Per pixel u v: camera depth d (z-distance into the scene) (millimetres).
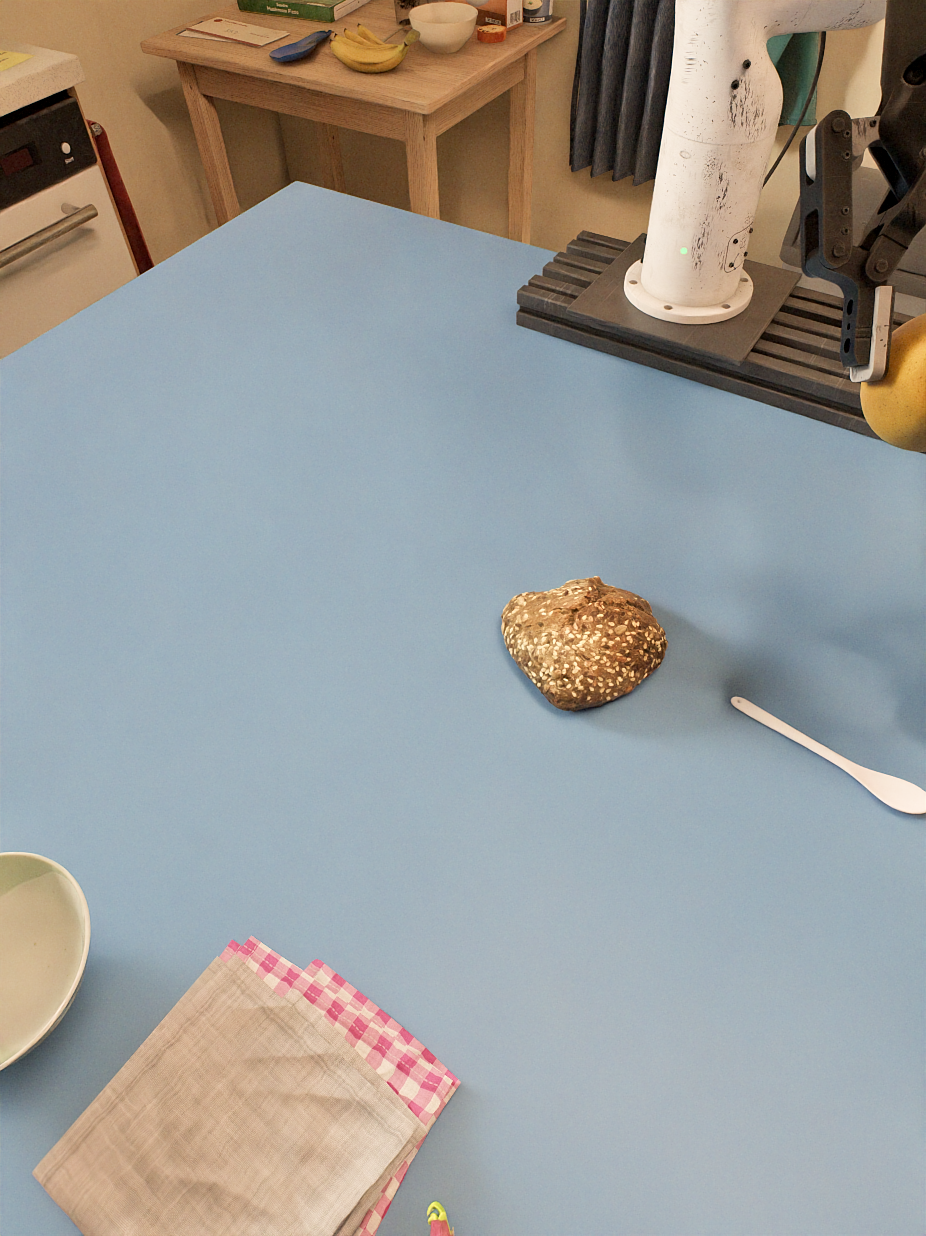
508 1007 448
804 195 351
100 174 1465
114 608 637
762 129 670
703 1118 413
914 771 531
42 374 838
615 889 488
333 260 971
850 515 681
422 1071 425
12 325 1436
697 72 644
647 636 568
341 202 1067
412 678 588
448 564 657
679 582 639
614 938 470
